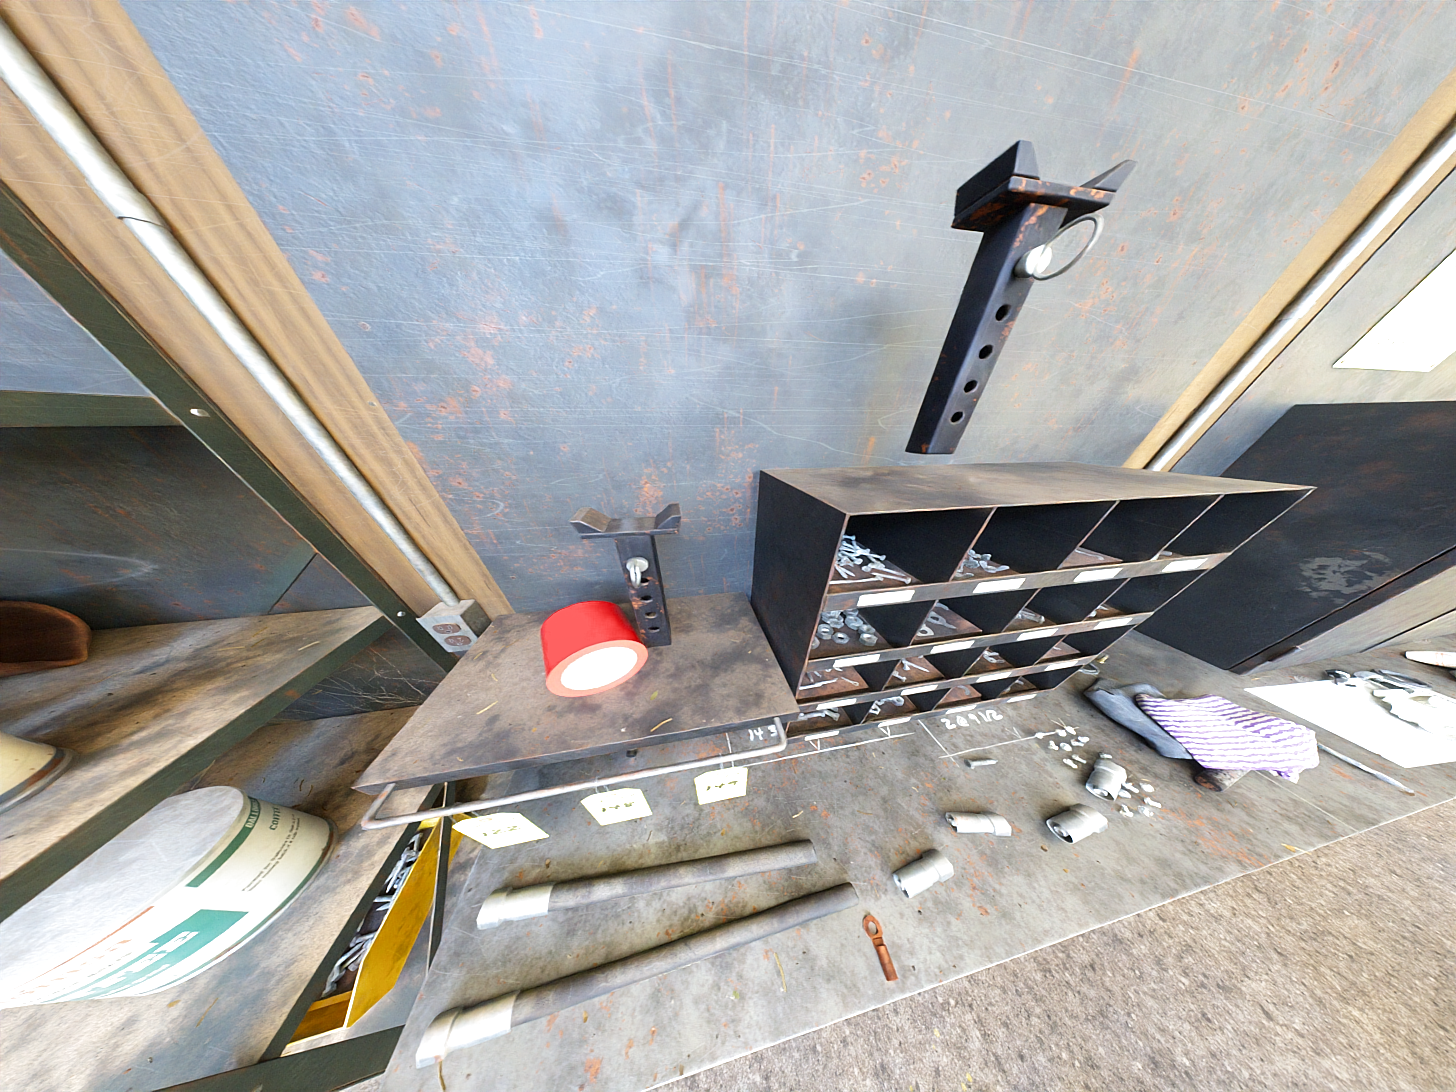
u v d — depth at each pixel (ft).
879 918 1.067
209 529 1.171
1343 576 1.705
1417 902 2.727
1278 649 1.923
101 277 0.784
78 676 1.078
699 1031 0.870
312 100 0.685
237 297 0.843
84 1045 0.916
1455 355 1.774
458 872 1.959
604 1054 0.838
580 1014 0.895
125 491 1.054
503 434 1.153
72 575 1.184
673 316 1.030
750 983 0.944
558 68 0.715
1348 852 3.043
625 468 1.314
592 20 0.686
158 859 0.970
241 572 1.292
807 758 1.573
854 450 1.456
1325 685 2.007
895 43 0.777
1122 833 1.287
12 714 0.939
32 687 1.034
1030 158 0.624
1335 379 1.722
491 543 1.415
